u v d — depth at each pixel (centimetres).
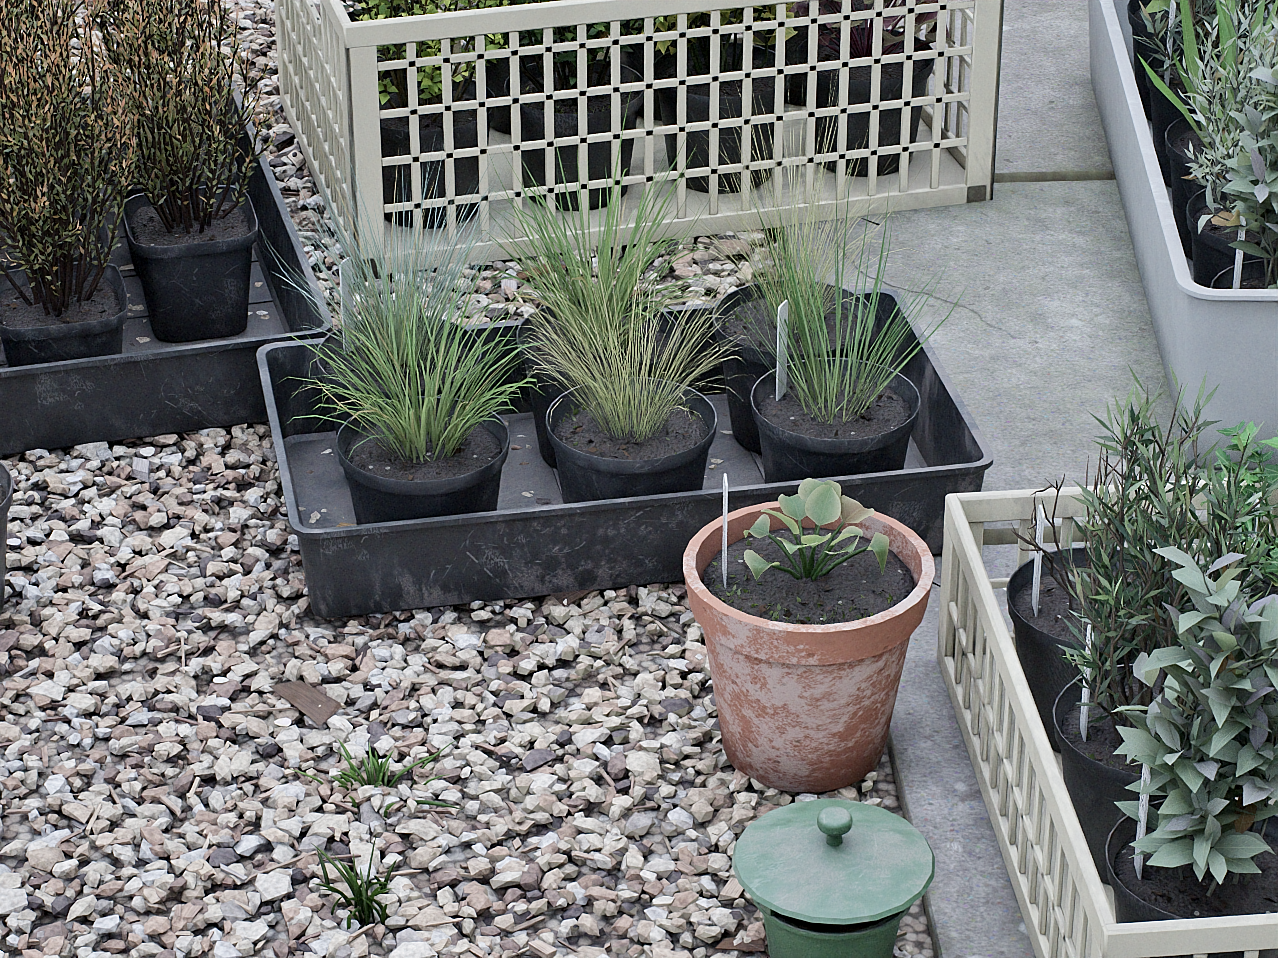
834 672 218.0
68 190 259.1
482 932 211.5
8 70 251.1
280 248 285.0
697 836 220.3
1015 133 318.2
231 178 279.3
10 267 271.9
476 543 242.0
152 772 226.7
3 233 279.0
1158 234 272.7
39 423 263.6
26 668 238.3
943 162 311.4
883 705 222.9
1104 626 223.6
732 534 227.3
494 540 242.2
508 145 289.7
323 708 233.0
